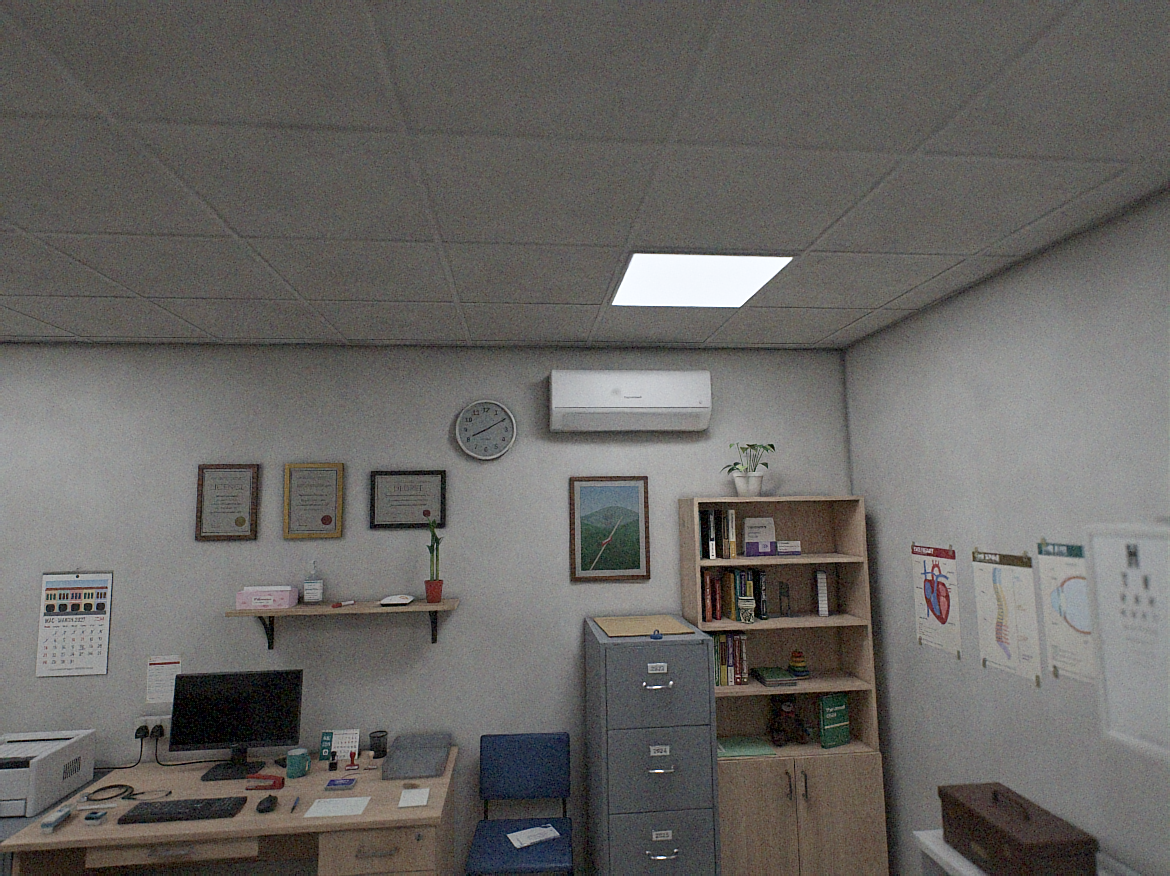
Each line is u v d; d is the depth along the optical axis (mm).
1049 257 2147
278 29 1123
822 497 3108
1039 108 1386
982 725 2472
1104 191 1766
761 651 3287
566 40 1161
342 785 2633
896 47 1193
